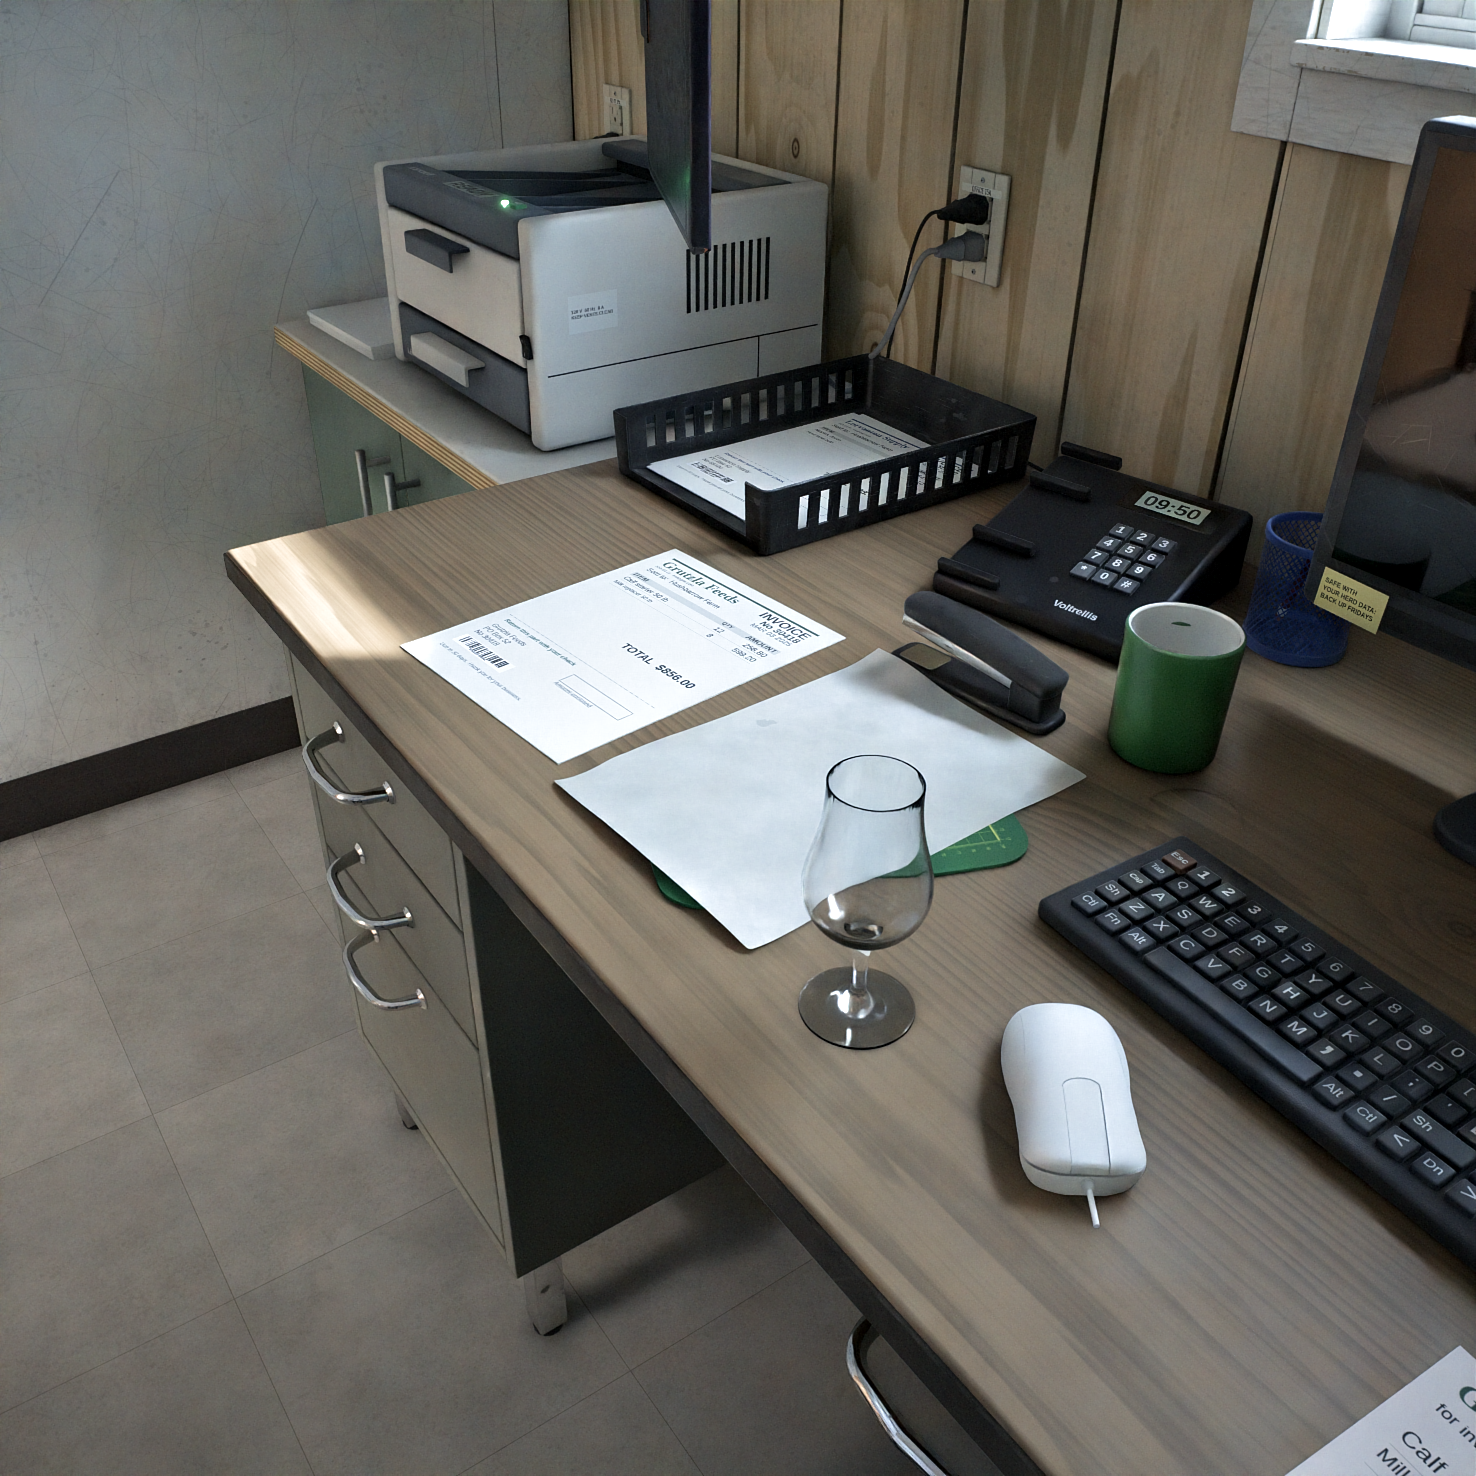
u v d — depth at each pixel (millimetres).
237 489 2029
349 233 1951
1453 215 790
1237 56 1148
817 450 1412
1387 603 910
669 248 1453
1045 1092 645
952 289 1519
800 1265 1456
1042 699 954
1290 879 832
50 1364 1339
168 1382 1327
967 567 1123
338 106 1860
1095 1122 632
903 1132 662
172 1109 1623
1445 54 1016
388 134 1917
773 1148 653
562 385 1455
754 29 1656
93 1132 1591
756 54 1668
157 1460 1259
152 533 1984
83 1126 1598
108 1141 1580
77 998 1779
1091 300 1363
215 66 1747
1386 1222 619
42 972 1819
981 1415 545
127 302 1818
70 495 1890
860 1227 615
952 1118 670
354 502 1933
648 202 1434
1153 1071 698
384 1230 1485
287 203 1881
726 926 781
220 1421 1294
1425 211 803
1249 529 1134
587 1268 1449
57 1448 1266
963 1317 577
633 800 888
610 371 1482
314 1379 1334
